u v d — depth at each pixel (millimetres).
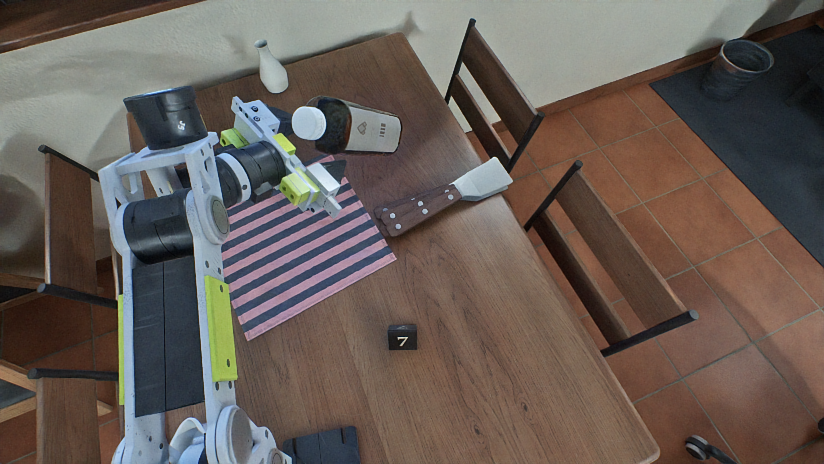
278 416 715
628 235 754
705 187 1791
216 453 279
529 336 772
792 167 1825
